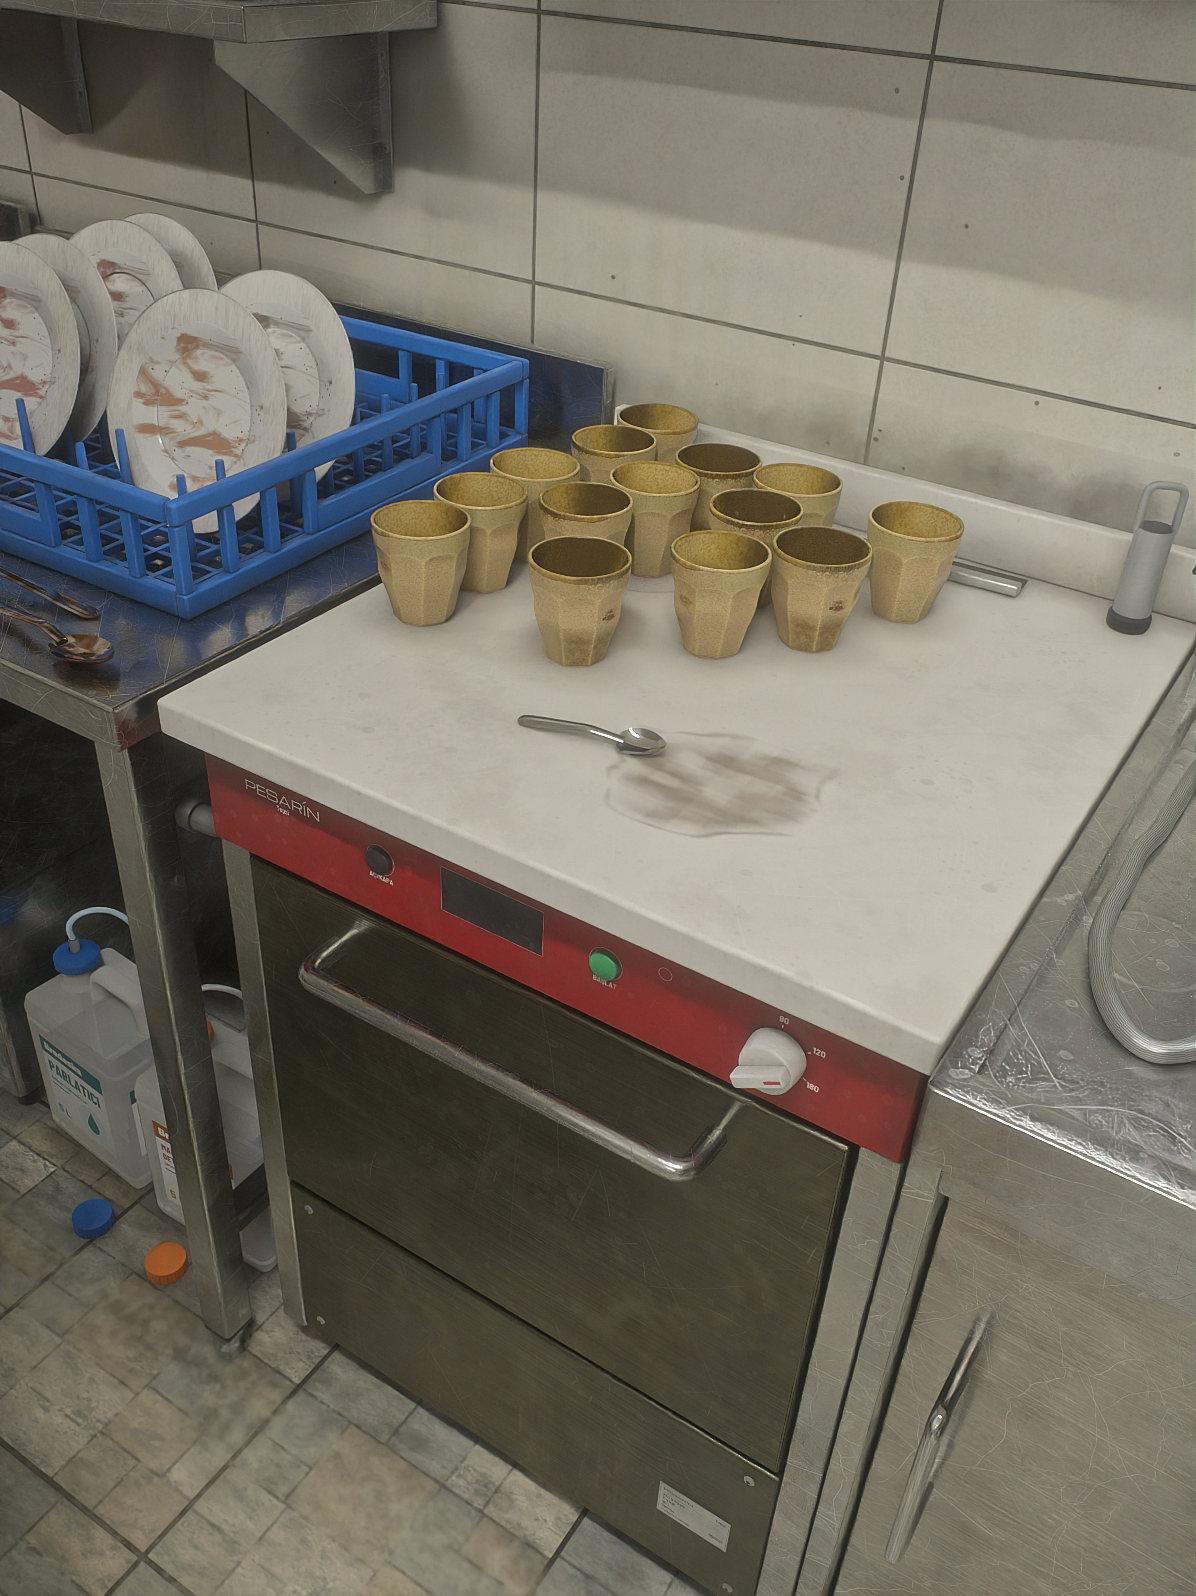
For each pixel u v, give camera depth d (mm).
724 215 1305
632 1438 1191
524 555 1233
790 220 1272
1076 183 1129
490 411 1392
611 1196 1037
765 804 935
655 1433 1166
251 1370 1505
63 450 1336
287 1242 1380
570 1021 967
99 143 1699
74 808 1749
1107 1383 811
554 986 956
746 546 1102
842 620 1103
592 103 1325
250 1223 1554
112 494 1087
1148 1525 848
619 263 1388
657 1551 1259
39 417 1304
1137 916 870
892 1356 874
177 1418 1456
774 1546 1146
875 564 1152
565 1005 972
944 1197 816
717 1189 964
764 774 967
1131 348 1164
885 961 805
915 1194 783
